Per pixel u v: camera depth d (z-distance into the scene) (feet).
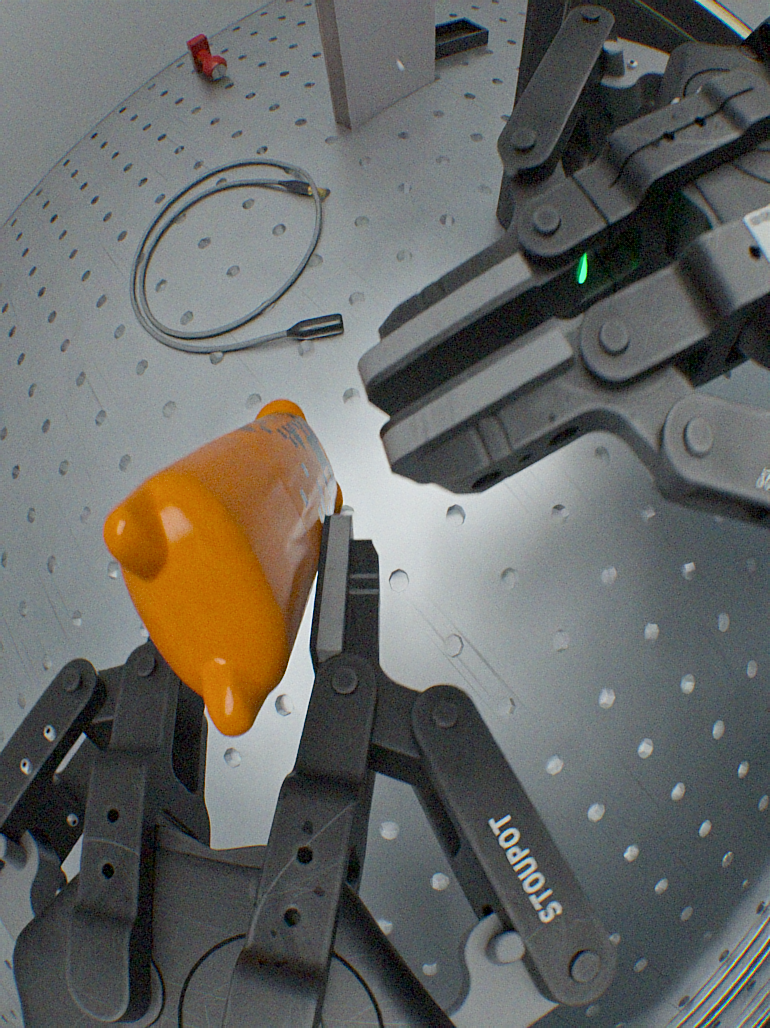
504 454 0.247
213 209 1.198
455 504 0.976
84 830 0.181
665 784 0.805
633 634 0.883
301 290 1.104
